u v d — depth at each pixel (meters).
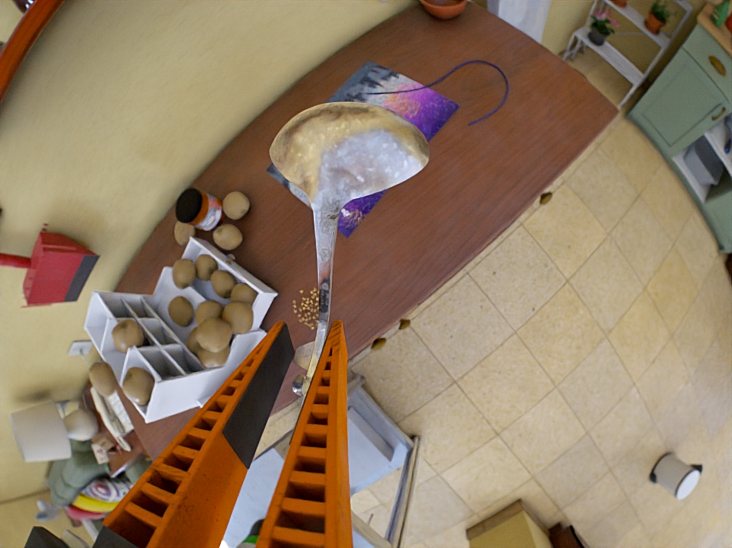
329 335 0.129
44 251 0.309
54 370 0.578
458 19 0.472
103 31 0.206
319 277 0.138
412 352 1.250
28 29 0.063
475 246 0.419
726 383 0.744
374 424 1.101
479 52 0.453
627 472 0.888
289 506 0.056
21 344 0.409
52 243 0.333
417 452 1.045
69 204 0.362
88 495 0.768
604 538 0.822
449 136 0.447
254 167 0.524
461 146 0.441
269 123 0.532
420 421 1.202
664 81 0.691
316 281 0.468
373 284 0.447
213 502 0.065
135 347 0.309
